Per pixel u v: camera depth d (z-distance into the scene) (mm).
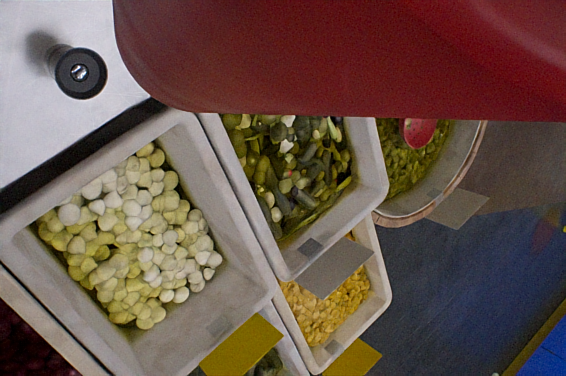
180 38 57
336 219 696
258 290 644
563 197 2464
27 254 443
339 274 625
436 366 3339
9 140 427
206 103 99
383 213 966
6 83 411
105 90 462
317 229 692
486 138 1815
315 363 866
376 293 952
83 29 432
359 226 835
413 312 2880
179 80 87
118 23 110
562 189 2420
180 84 91
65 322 476
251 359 572
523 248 3535
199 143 496
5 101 415
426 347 3145
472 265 3133
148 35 74
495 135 1847
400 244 2543
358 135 666
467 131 1078
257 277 636
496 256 3304
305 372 856
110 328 587
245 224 571
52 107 439
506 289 3610
